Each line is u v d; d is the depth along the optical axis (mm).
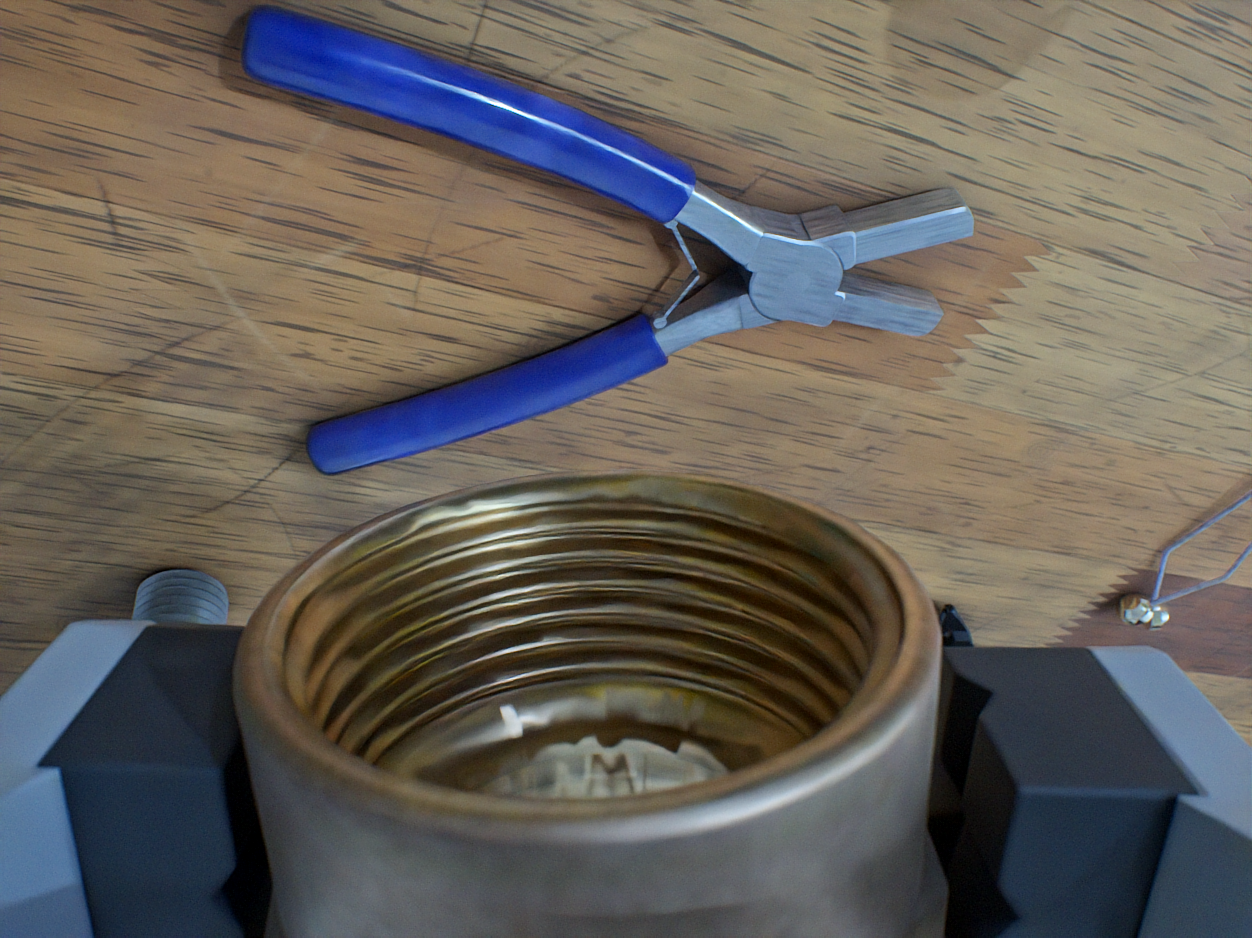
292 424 219
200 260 189
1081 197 209
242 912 60
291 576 61
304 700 54
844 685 64
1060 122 196
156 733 58
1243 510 294
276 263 191
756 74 180
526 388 210
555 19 168
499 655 75
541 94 173
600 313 211
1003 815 57
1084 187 207
